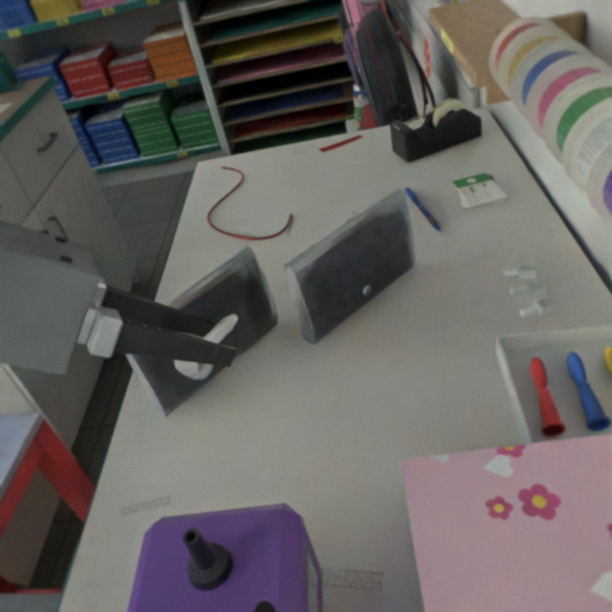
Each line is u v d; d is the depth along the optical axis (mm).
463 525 400
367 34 1248
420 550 392
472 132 1020
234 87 3084
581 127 468
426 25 1620
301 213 954
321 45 3006
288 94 3122
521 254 759
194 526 415
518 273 724
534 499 404
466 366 631
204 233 967
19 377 1602
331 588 478
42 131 1923
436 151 1017
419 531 403
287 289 803
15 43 3100
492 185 886
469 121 1005
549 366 604
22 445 826
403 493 530
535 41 600
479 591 365
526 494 408
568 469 416
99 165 3374
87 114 3314
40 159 1884
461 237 814
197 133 3250
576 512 391
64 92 3098
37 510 1517
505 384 602
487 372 619
